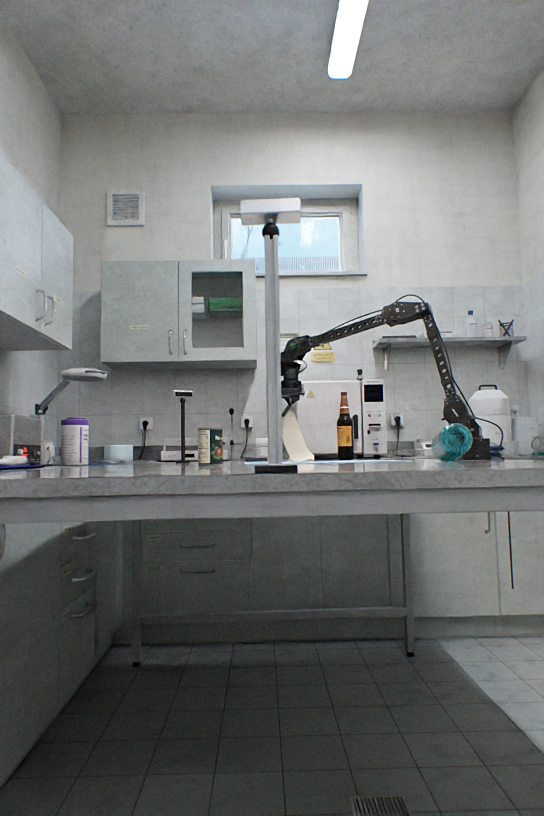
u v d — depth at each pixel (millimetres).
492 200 3598
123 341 3150
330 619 2740
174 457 3073
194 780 1570
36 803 1479
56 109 3527
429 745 1734
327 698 2080
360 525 2718
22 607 1563
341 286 3534
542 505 775
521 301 3540
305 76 3292
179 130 3612
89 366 3467
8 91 2846
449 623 2746
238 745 1755
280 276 3522
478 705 2001
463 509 769
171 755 1703
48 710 1739
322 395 2742
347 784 1537
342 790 1510
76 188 3568
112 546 2510
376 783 1539
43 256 2428
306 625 2736
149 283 3182
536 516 2734
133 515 748
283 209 809
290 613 2481
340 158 3609
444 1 2766
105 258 3529
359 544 2710
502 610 2691
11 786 1558
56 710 1975
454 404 1737
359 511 762
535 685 2164
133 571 2466
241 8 2785
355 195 3756
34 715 1633
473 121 3644
